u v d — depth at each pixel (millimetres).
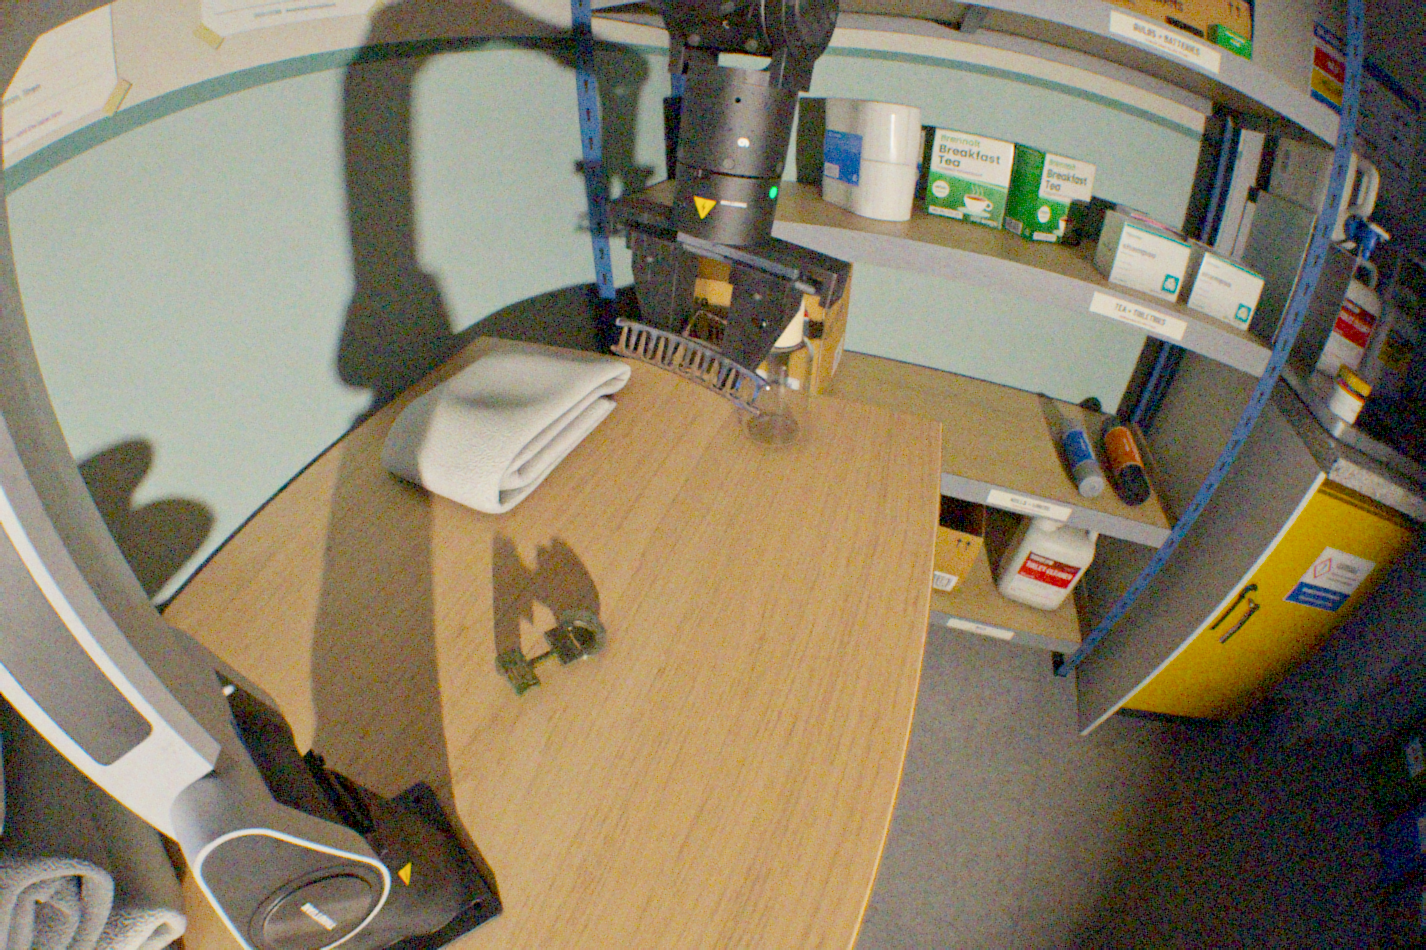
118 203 197
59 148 122
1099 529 791
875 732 257
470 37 480
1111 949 503
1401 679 339
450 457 395
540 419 423
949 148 724
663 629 318
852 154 725
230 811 69
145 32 143
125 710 54
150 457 285
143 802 54
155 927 85
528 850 207
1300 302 393
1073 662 1013
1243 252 620
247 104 275
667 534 382
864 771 240
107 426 238
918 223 751
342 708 259
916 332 1141
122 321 235
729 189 231
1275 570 516
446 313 620
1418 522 385
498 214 653
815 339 868
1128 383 963
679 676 292
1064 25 473
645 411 508
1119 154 696
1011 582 1065
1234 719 729
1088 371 999
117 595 63
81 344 200
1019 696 1038
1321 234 321
